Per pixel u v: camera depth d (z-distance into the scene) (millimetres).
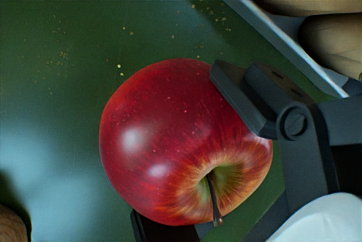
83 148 343
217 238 406
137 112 118
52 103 324
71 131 335
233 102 101
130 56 329
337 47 283
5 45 301
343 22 269
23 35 302
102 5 311
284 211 1535
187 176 117
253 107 93
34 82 316
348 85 379
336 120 77
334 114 78
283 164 82
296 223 68
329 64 326
